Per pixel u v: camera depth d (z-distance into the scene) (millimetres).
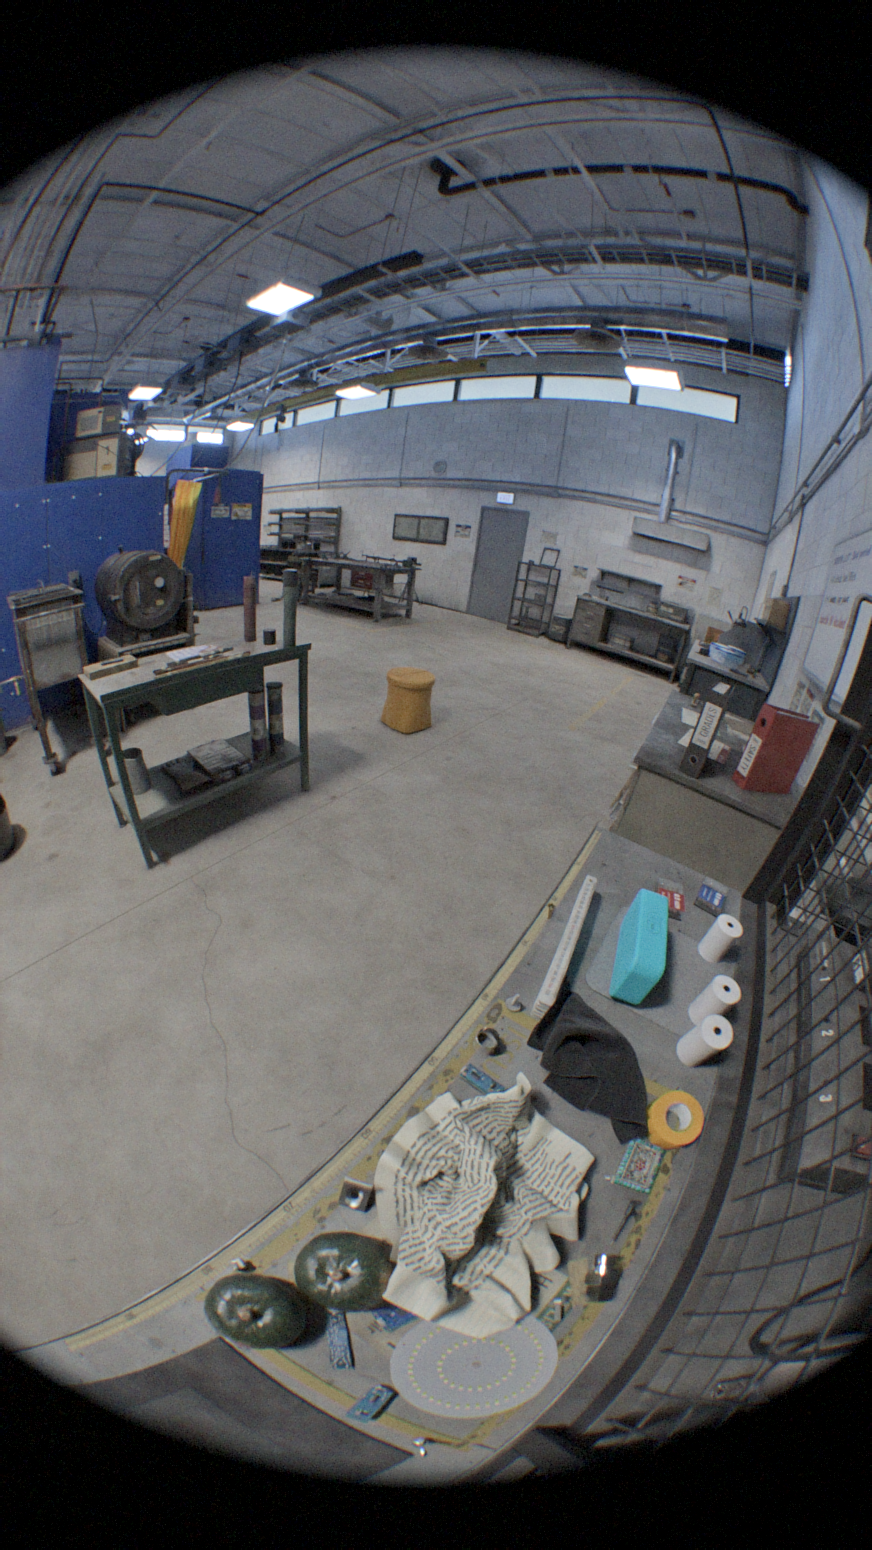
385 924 1611
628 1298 136
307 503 9566
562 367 5148
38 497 1857
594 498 5922
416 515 7953
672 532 5268
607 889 610
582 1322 124
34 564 2072
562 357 5051
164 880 1597
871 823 419
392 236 2781
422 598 8652
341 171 1356
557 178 1299
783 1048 351
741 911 568
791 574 2580
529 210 1985
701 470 4746
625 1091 324
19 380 1194
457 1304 151
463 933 1616
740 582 5088
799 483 2536
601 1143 287
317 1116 932
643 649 6427
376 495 8338
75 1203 456
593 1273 160
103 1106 758
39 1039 841
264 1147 816
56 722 2623
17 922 1178
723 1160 237
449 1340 118
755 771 1288
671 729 1752
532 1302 149
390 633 5873
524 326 3650
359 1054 1131
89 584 2524
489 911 1733
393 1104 319
